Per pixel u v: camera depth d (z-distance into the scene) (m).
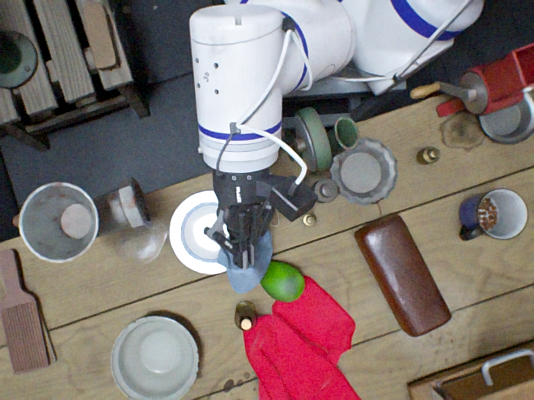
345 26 0.542
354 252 0.792
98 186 1.561
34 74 1.129
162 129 1.567
